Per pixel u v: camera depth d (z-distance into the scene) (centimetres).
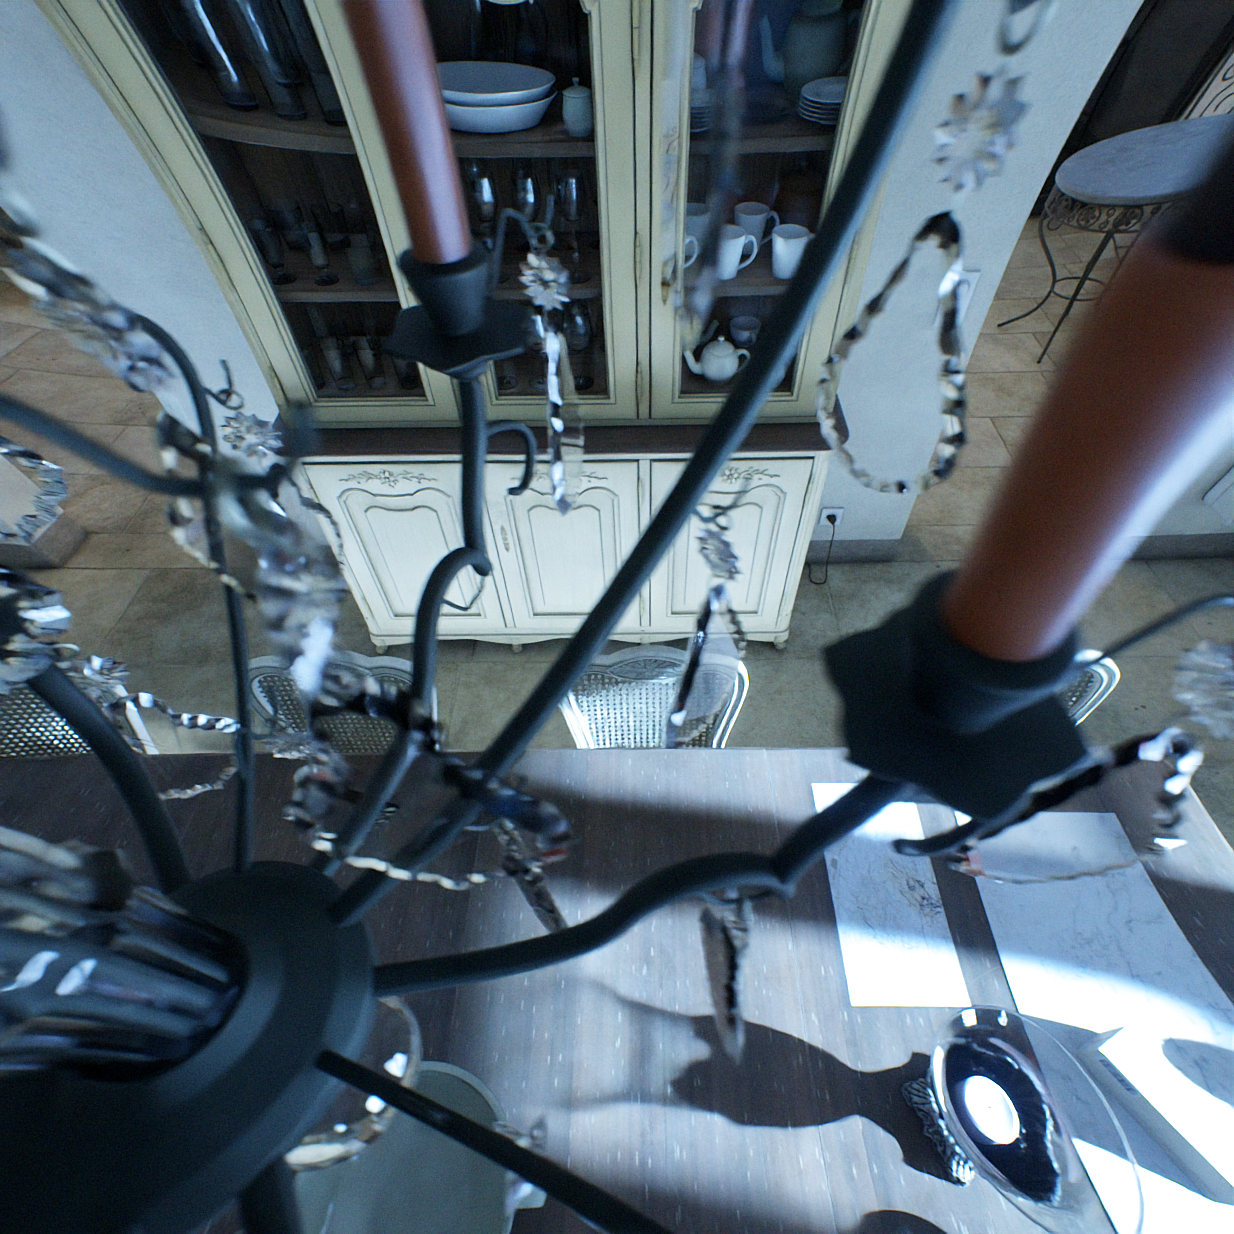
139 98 144.9
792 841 24.2
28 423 8.7
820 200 176.2
